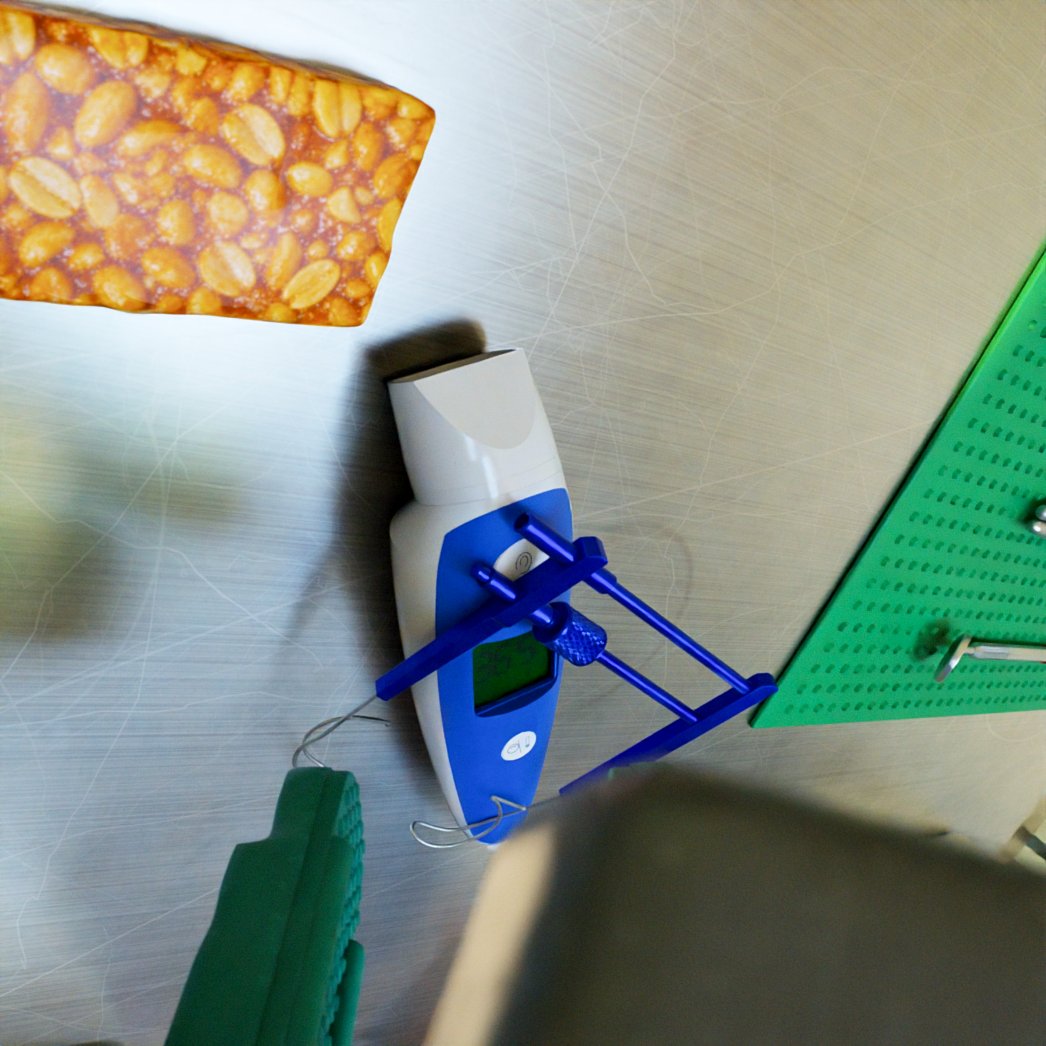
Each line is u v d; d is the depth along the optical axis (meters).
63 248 0.160
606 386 0.257
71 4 0.154
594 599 0.299
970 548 0.398
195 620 0.231
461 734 0.259
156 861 0.266
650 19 0.207
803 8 0.225
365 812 0.298
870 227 0.275
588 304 0.240
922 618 0.408
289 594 0.241
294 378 0.212
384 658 0.269
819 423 0.309
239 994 0.138
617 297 0.244
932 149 0.271
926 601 0.402
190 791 0.258
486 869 0.348
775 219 0.256
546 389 0.248
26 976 0.264
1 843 0.236
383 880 0.321
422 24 0.185
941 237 0.293
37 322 0.178
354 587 0.250
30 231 0.156
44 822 0.239
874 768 0.471
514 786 0.280
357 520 0.240
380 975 0.351
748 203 0.248
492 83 0.198
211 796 0.263
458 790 0.278
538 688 0.262
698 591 0.323
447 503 0.217
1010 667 0.485
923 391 0.329
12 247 0.156
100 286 0.166
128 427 0.198
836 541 0.349
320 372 0.214
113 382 0.192
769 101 0.235
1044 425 0.376
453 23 0.187
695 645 0.243
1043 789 0.636
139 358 0.192
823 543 0.346
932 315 0.310
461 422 0.212
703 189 0.239
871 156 0.261
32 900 0.250
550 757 0.331
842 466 0.328
